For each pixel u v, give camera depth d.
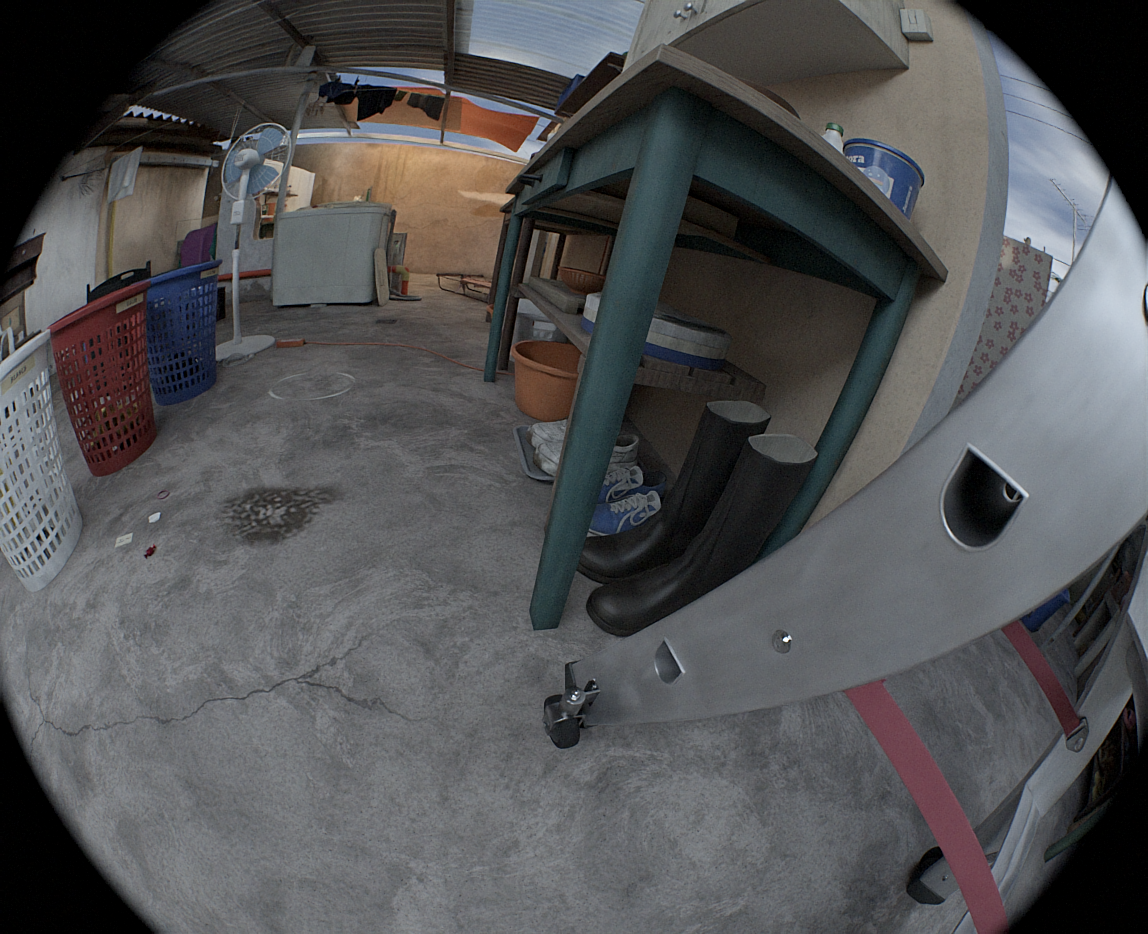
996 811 0.142
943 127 0.213
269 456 0.783
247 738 0.304
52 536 0.210
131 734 0.178
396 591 0.596
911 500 0.124
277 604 0.492
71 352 0.248
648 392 1.311
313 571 0.571
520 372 1.194
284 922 0.116
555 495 0.495
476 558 0.707
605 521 0.819
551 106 2.348
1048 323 0.052
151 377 0.736
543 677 0.537
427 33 1.099
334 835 0.257
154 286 0.554
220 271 2.023
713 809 0.391
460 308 2.652
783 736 0.500
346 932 0.148
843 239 0.334
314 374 1.227
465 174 3.884
